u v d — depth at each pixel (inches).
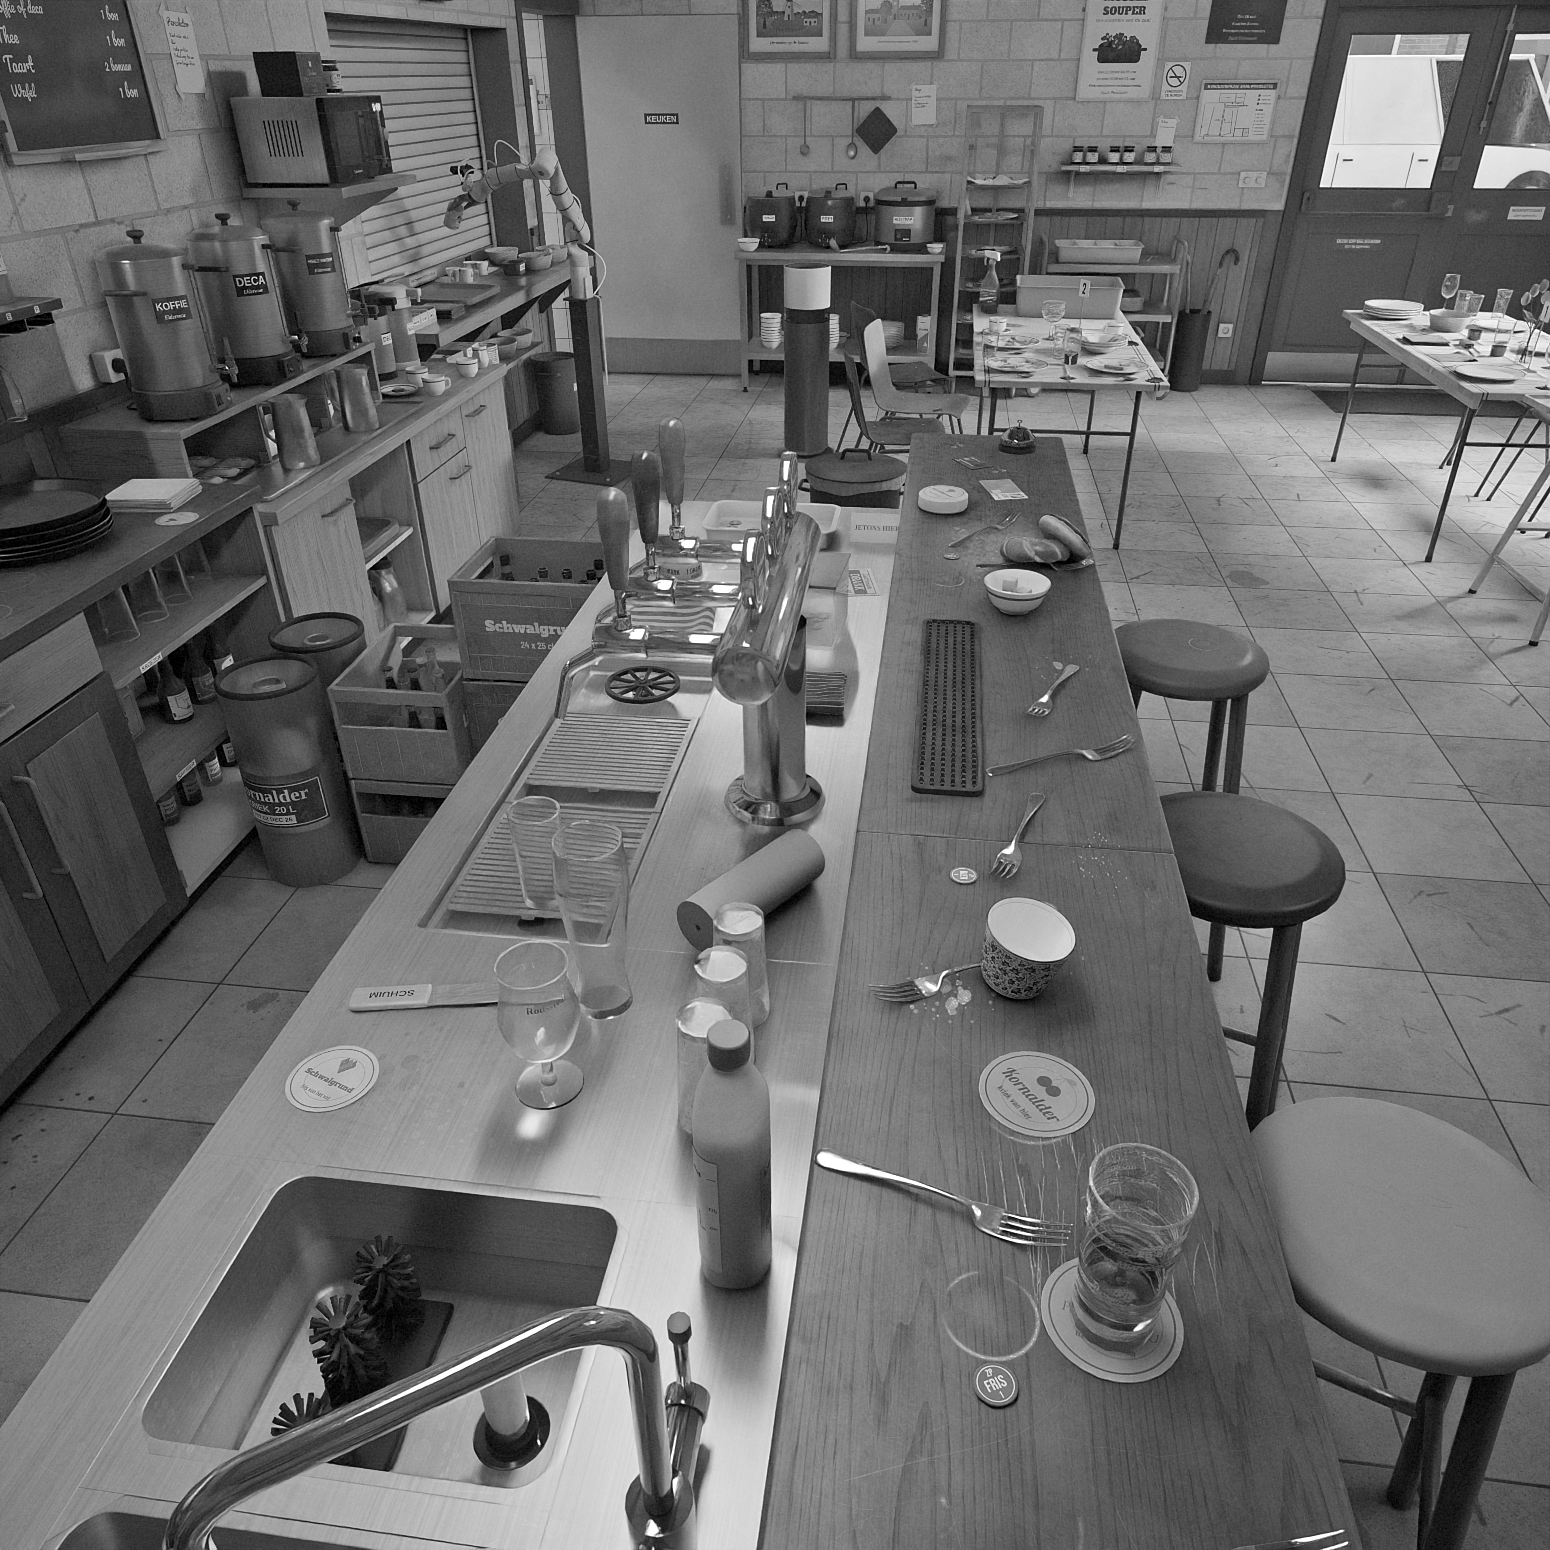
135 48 130.98
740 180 290.49
